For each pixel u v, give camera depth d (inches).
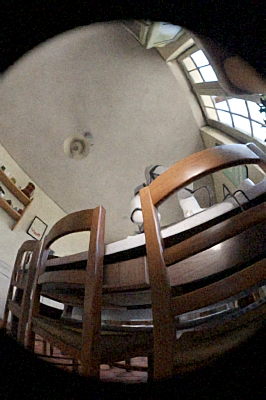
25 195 70.16
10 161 71.42
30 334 9.43
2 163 64.49
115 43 34.43
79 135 51.95
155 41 19.73
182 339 8.35
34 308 13.51
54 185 91.42
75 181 89.56
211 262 11.61
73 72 44.41
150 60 41.82
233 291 5.54
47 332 9.19
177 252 9.59
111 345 7.95
